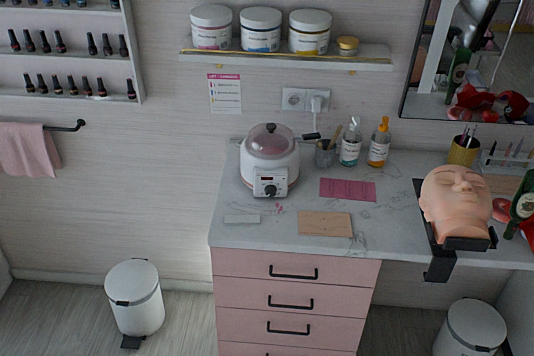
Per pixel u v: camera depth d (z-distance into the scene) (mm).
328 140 1487
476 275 1965
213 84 1474
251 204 1349
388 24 1308
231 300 1418
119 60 1381
